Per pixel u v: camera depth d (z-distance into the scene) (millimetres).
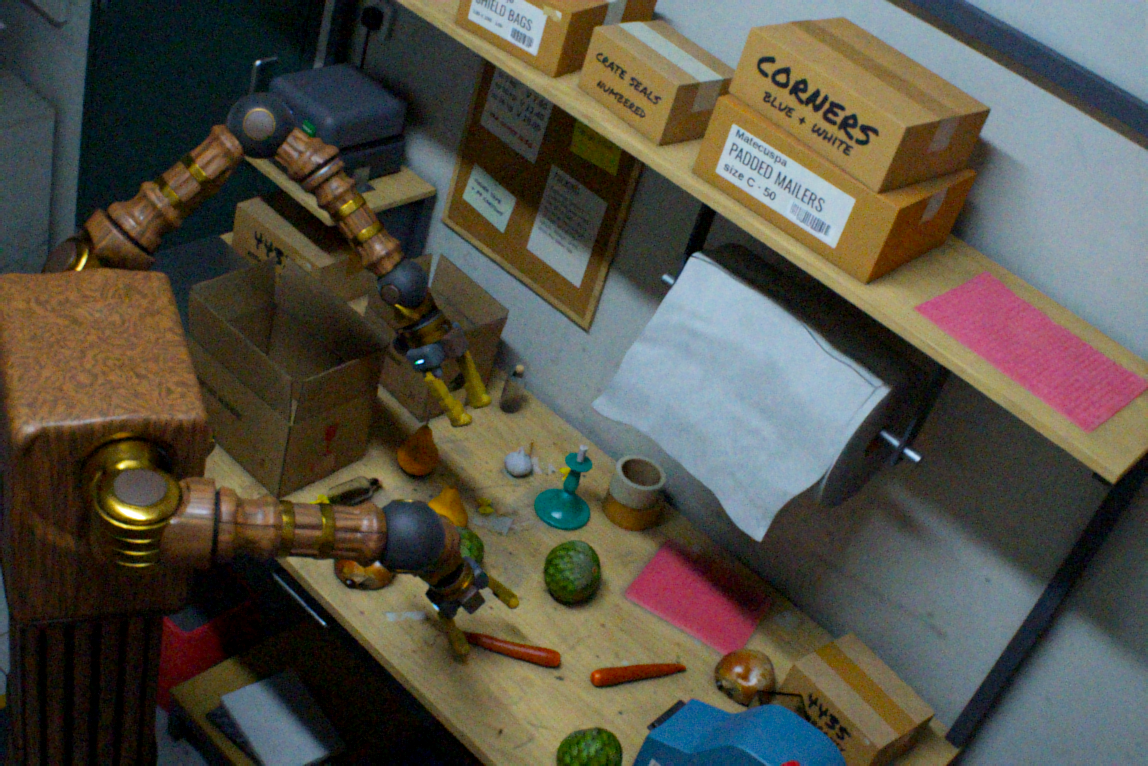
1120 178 1837
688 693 2227
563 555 2280
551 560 2286
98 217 1850
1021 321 1819
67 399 1579
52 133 3688
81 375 1616
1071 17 1810
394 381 2605
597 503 2537
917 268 1874
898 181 1761
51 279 1744
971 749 2312
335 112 2540
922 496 2223
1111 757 2128
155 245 1883
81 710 1923
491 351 2604
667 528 2532
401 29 2688
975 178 1985
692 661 2286
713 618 2372
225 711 2799
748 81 1842
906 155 1731
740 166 1863
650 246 2441
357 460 2455
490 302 2593
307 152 1888
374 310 2585
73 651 1870
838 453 1930
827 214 1798
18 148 3630
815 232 1819
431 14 2127
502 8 2051
